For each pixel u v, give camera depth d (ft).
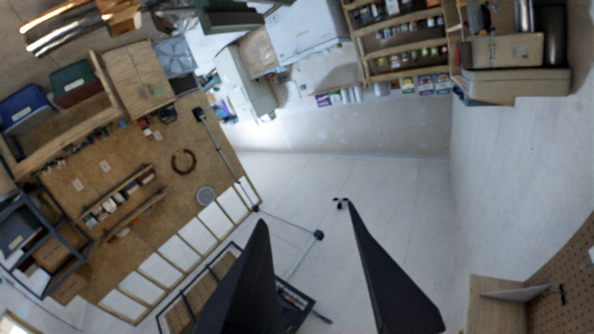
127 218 4.940
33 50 0.861
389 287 0.170
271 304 0.305
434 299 3.258
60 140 2.551
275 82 12.269
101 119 3.441
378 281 0.183
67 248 2.676
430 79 5.535
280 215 9.160
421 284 3.807
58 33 1.091
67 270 2.639
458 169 5.320
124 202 4.773
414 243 5.059
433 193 6.450
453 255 3.990
